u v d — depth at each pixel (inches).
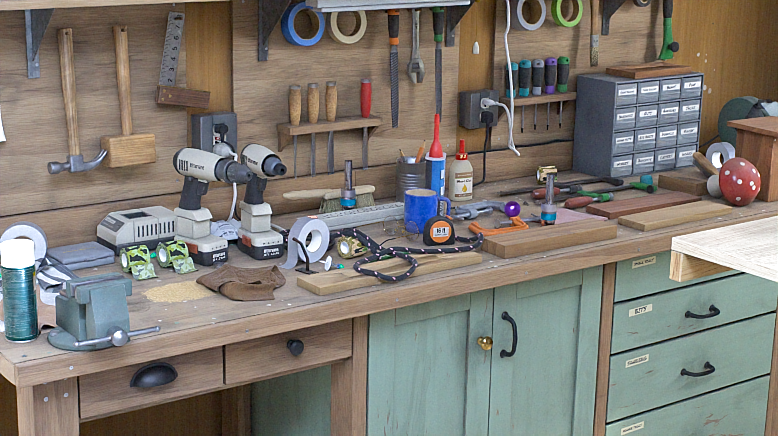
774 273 59.77
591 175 156.76
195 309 106.51
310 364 112.88
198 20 127.53
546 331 129.38
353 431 117.21
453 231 126.11
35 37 116.80
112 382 102.03
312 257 119.67
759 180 142.86
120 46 120.85
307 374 125.32
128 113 122.18
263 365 110.03
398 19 138.52
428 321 120.11
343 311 109.69
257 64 131.88
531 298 127.20
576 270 129.58
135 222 120.58
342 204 133.79
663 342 140.09
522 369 128.54
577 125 157.60
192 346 101.81
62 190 122.55
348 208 133.77
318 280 112.15
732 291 144.66
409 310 118.10
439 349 121.63
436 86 143.36
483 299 123.10
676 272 64.55
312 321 108.04
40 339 99.10
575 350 132.39
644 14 162.40
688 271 64.62
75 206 124.14
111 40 122.24
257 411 134.29
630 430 139.51
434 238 125.62
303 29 134.15
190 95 126.39
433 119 146.50
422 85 144.59
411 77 141.35
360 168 141.83
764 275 60.24
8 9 105.92
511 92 141.21
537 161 156.04
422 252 120.33
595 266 131.04
